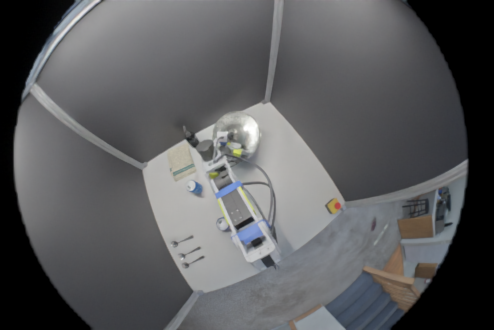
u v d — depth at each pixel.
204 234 0.627
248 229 0.256
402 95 0.157
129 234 0.393
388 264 0.808
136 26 0.192
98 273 0.130
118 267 0.226
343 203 0.636
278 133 0.835
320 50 0.349
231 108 0.839
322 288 0.985
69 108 0.195
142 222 0.527
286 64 0.565
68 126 0.218
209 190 0.720
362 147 0.407
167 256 0.535
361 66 0.246
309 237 0.587
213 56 0.467
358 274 0.942
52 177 0.112
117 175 0.505
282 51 0.524
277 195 0.691
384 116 0.257
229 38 0.418
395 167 0.267
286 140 0.814
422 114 0.108
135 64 0.308
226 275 0.532
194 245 0.603
